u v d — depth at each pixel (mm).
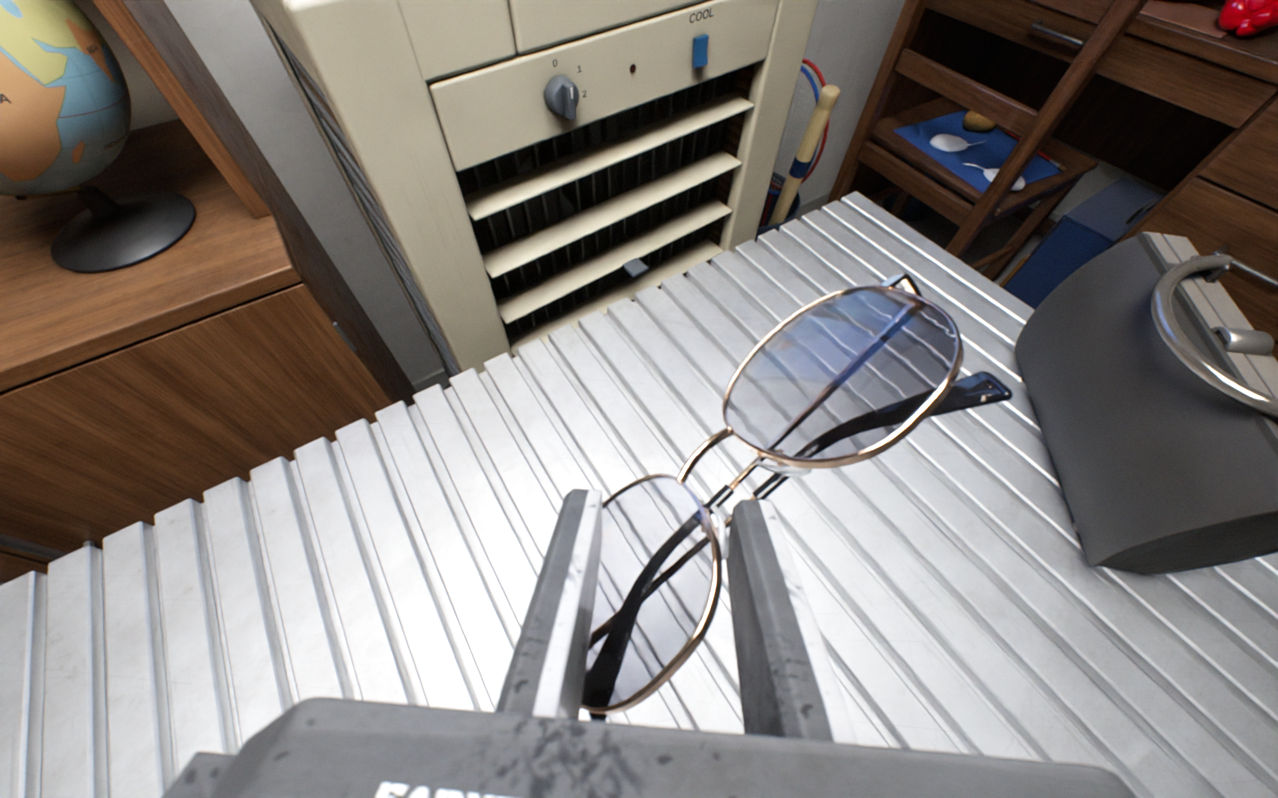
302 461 392
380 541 356
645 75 519
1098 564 333
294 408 626
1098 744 294
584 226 636
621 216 648
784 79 649
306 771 50
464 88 421
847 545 366
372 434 412
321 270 700
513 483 382
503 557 350
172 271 494
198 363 517
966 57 1547
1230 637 327
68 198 563
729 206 795
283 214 625
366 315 1025
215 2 613
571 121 504
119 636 321
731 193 776
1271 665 314
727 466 391
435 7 369
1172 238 337
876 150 1251
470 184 555
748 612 93
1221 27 880
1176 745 288
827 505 371
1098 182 1535
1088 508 337
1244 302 995
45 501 531
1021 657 315
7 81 359
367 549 365
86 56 399
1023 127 960
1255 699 302
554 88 456
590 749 53
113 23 388
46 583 349
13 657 314
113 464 544
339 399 657
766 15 561
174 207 534
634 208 658
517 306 668
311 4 327
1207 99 916
